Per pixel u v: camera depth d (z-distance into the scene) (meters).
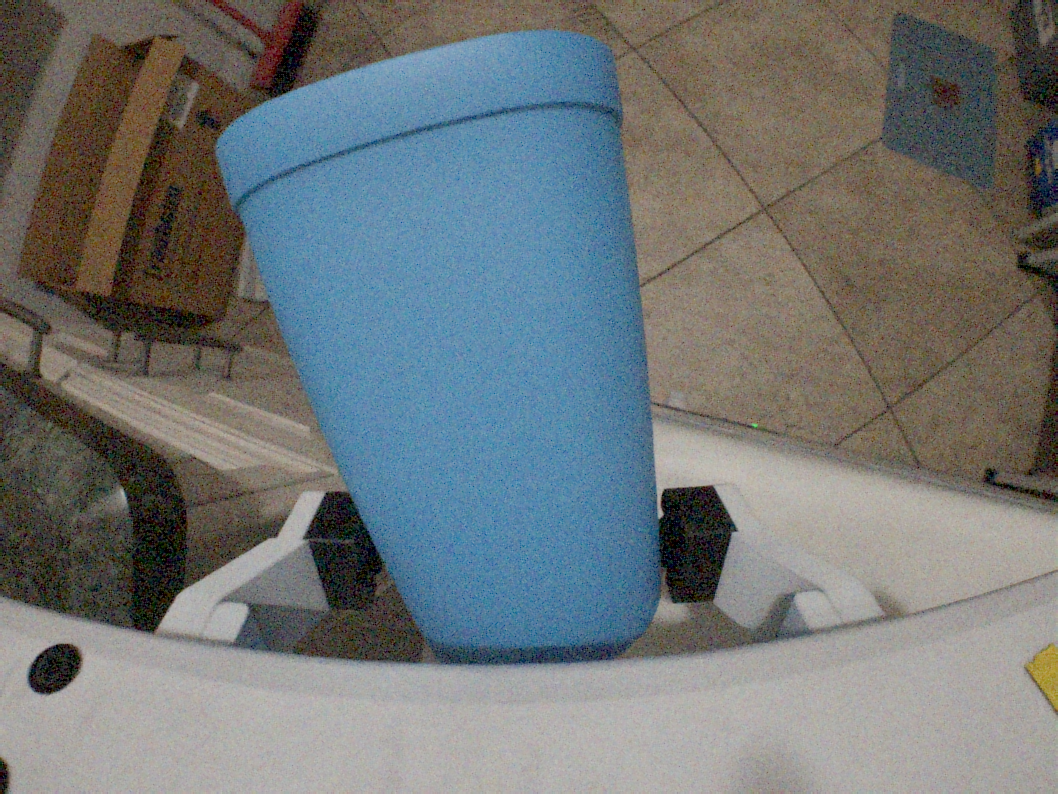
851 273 0.902
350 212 0.061
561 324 0.067
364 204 0.061
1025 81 0.768
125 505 0.144
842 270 0.907
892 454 0.874
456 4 1.108
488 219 0.062
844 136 0.906
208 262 1.120
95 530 0.139
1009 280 0.818
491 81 0.057
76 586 0.137
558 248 0.064
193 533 0.185
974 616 0.052
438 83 0.057
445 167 0.060
